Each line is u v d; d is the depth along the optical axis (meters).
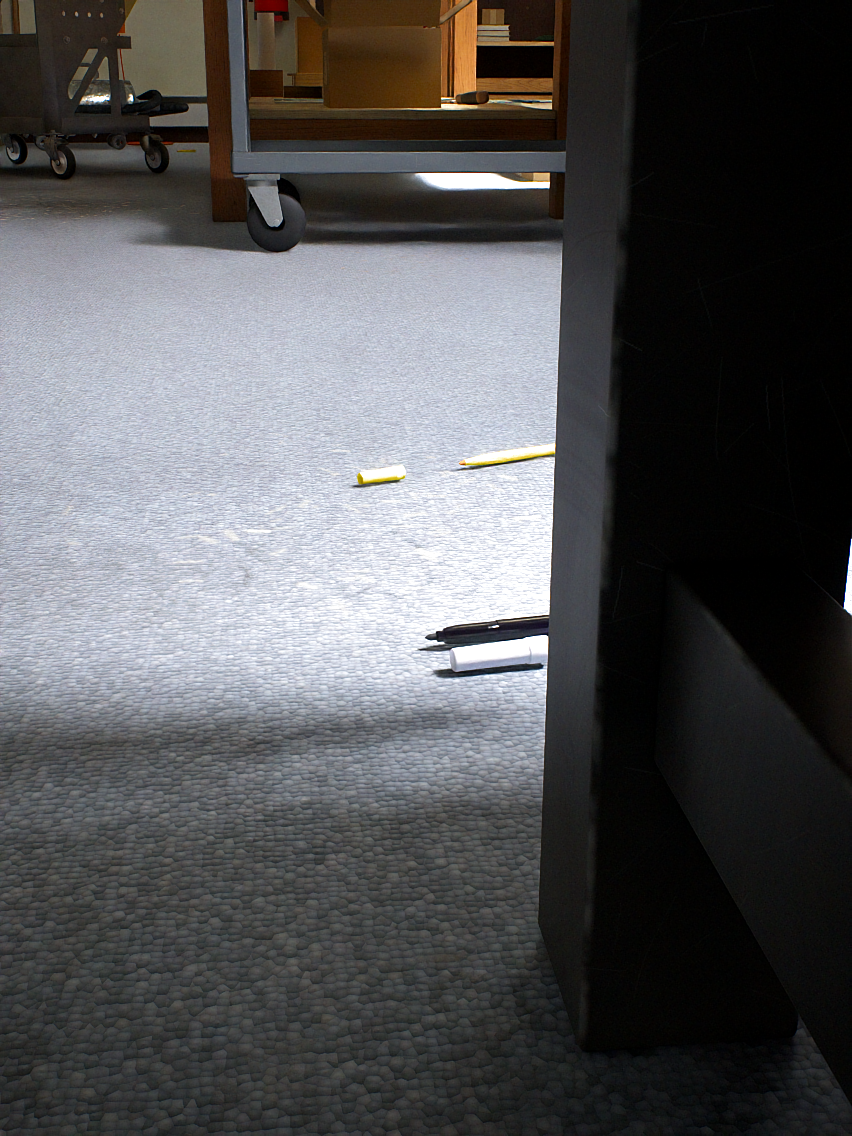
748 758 0.311
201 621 0.762
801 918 0.282
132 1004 0.448
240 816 0.561
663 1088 0.412
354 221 2.853
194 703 0.662
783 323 0.355
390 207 3.160
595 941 0.412
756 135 0.339
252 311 1.761
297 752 0.615
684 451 0.364
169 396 1.294
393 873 0.522
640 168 0.339
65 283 1.990
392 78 2.941
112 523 0.927
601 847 0.401
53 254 2.310
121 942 0.480
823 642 0.321
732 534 0.373
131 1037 0.432
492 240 2.534
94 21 3.974
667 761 0.377
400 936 0.484
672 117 0.335
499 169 2.306
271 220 2.316
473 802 0.573
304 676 0.692
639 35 0.329
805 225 0.348
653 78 0.332
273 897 0.506
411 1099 0.407
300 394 1.304
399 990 0.455
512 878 0.519
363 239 2.540
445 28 4.736
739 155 0.340
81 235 2.584
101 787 0.584
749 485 0.369
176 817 0.560
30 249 2.375
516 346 1.541
